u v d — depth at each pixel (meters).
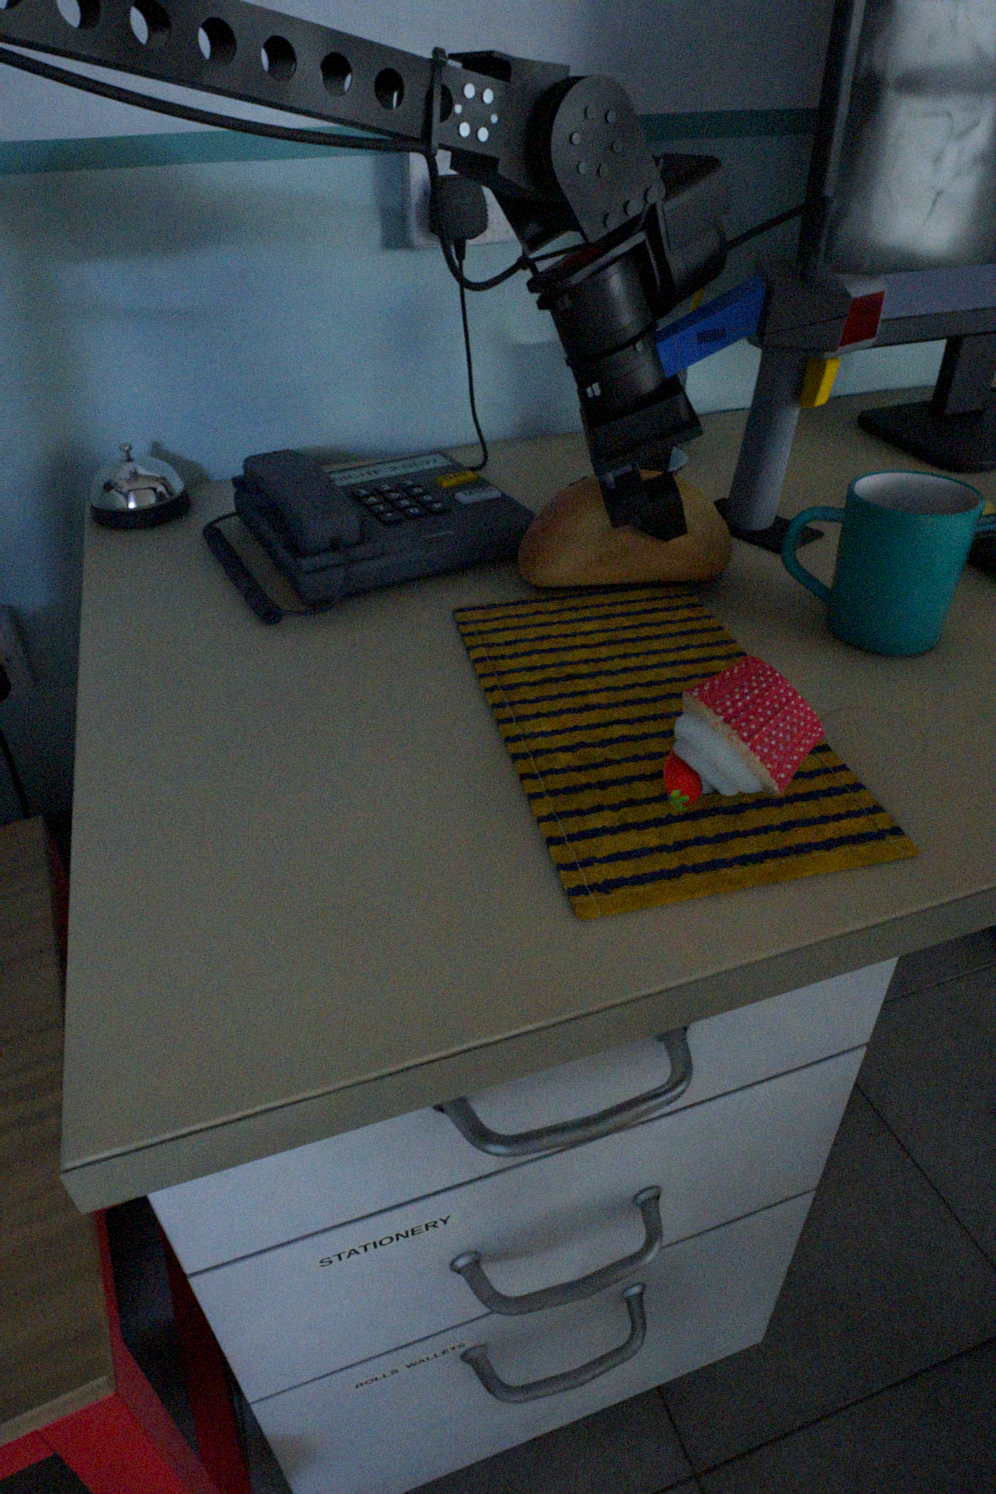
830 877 0.432
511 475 0.875
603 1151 0.565
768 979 0.401
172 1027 0.371
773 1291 0.810
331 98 0.410
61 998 0.574
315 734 0.536
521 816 0.473
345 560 0.638
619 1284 0.689
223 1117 0.339
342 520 0.648
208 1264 0.493
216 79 0.382
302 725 0.544
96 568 0.729
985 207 0.776
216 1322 0.530
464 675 0.584
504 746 0.522
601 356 0.558
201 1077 0.352
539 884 0.433
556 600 0.657
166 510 0.795
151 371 0.830
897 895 0.421
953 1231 1.022
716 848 0.444
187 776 0.506
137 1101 0.344
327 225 0.811
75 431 0.837
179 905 0.427
